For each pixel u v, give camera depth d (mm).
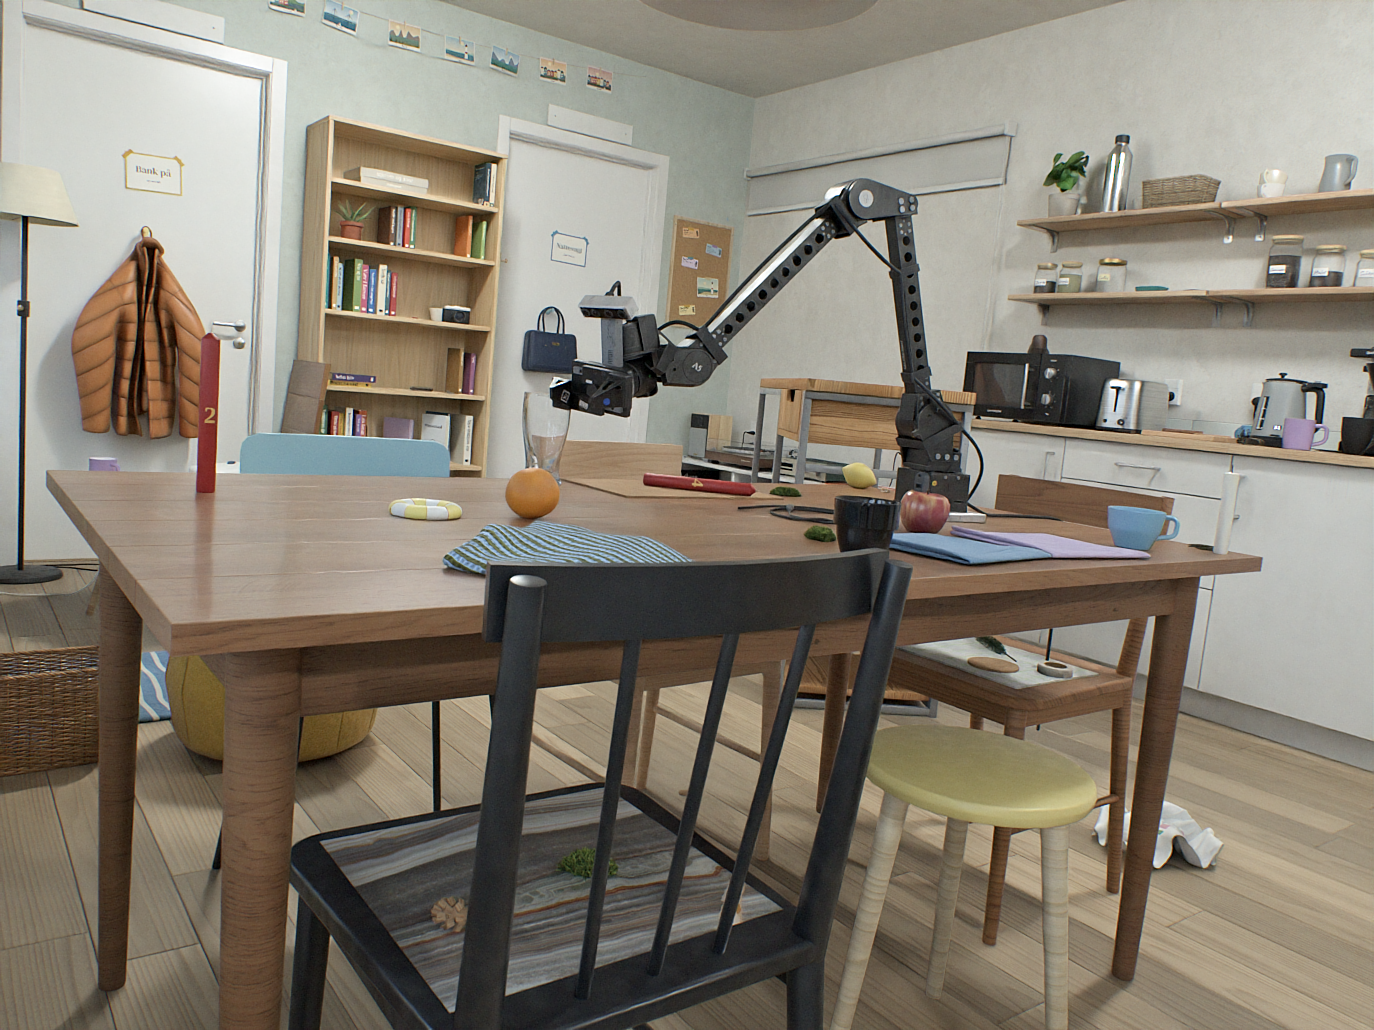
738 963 873
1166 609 1643
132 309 4055
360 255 4641
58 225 3888
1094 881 2103
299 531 1110
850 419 3016
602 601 700
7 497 3991
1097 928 1909
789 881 1988
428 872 980
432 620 818
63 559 4209
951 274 4715
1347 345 3403
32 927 1615
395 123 4668
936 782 1335
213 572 874
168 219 4257
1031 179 4375
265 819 820
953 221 4706
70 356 4123
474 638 926
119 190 4140
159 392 4186
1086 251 4168
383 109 4628
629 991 820
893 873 2060
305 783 2243
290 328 4529
